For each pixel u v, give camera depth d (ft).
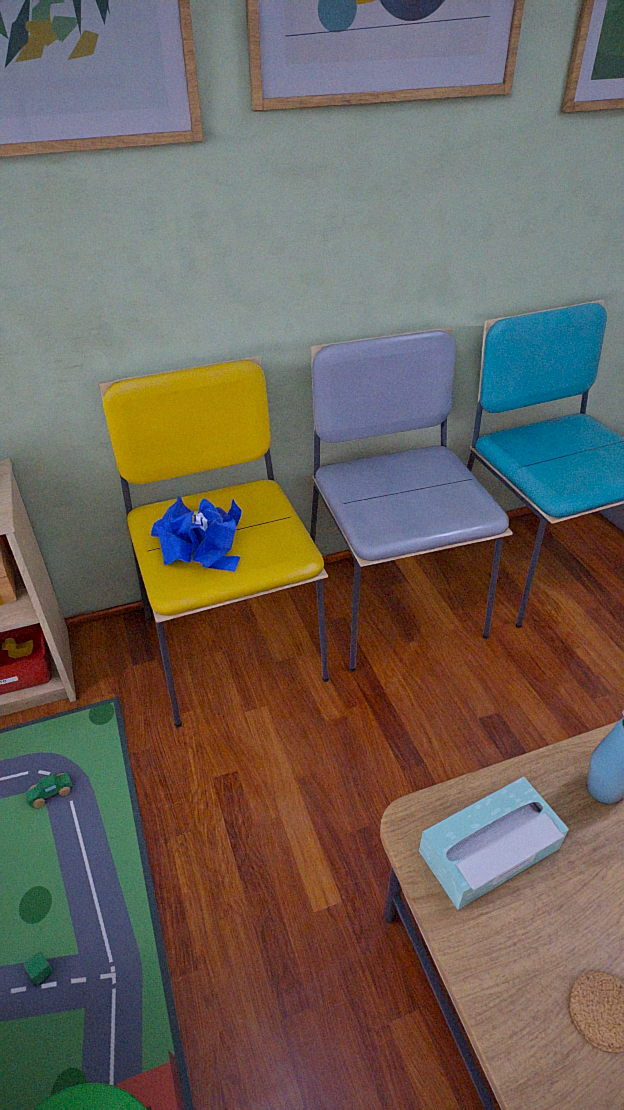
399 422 6.765
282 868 5.416
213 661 7.036
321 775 6.034
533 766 4.454
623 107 5.947
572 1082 3.196
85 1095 3.579
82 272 5.349
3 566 5.849
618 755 3.953
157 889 5.302
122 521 6.885
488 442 7.186
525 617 7.464
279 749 6.238
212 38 4.720
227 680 6.847
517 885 3.881
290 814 5.759
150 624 7.441
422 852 3.989
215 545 5.852
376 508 6.321
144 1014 4.660
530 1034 3.341
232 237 5.570
